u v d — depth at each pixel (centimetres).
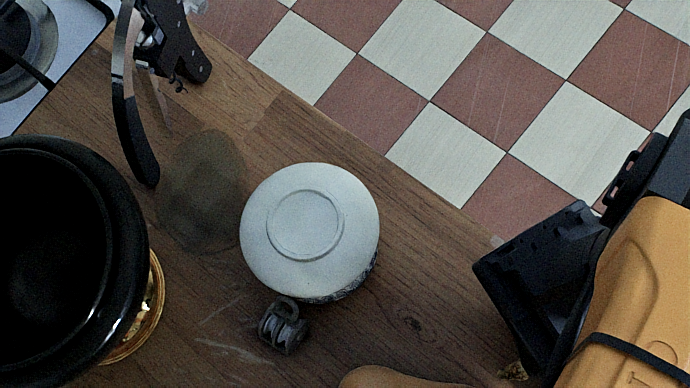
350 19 171.8
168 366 66.9
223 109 71.8
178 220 70.0
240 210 69.1
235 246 68.4
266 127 70.5
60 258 66.2
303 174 58.6
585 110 156.5
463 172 158.3
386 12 170.4
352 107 166.6
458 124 161.0
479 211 155.8
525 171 155.9
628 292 30.6
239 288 67.3
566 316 49.3
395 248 65.5
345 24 171.7
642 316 29.9
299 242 56.9
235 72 72.5
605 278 34.0
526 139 157.5
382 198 66.8
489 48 163.7
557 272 48.4
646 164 34.9
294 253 56.7
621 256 32.4
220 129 71.4
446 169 159.2
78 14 83.6
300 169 59.0
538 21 163.0
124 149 65.5
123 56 58.9
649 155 34.9
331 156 68.6
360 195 57.7
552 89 158.9
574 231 50.9
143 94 73.9
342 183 57.9
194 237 69.3
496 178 156.7
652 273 30.8
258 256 57.9
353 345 64.2
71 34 83.1
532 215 153.5
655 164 35.5
